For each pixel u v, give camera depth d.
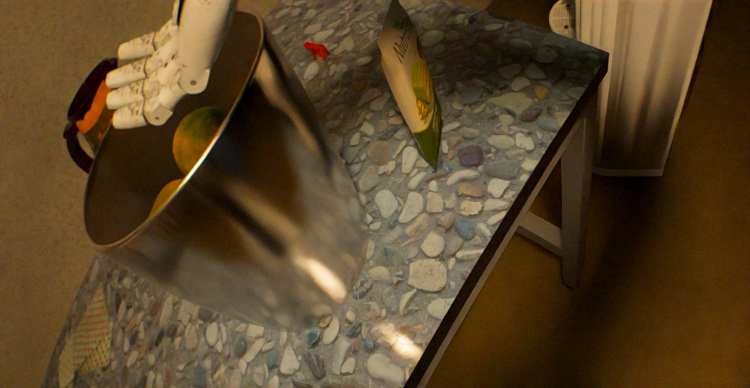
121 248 0.193
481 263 0.459
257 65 0.229
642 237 1.292
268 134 0.251
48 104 0.426
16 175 0.399
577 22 0.894
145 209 0.303
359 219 0.428
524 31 0.569
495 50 0.558
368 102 0.545
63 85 0.446
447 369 1.198
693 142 1.405
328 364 0.418
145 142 0.294
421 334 0.422
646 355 1.167
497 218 0.460
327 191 0.343
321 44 0.576
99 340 0.448
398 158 0.503
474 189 0.476
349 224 0.398
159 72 0.161
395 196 0.483
